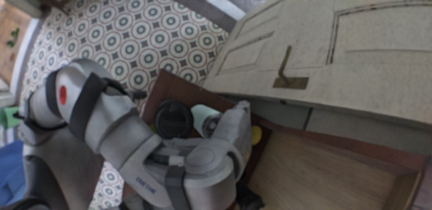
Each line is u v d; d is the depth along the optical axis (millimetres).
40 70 509
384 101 196
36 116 75
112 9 814
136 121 120
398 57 182
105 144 94
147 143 115
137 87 1076
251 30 965
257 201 433
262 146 642
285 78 434
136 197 279
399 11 166
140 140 112
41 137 97
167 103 282
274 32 665
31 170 67
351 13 323
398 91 170
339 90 300
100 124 90
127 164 98
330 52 361
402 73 165
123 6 859
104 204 970
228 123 185
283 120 660
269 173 567
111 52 909
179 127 292
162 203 107
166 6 1051
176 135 299
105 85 95
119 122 104
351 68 285
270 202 497
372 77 231
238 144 169
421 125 119
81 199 160
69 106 82
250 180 635
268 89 535
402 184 116
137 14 945
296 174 467
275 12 762
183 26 1167
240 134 177
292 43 518
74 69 85
